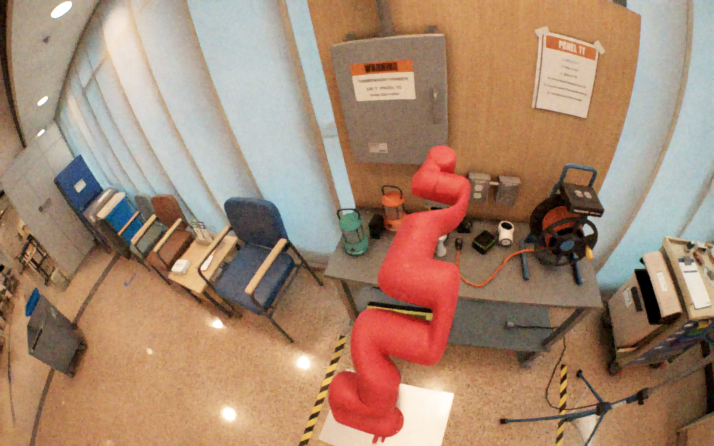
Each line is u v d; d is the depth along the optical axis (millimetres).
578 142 702
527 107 706
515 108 727
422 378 1366
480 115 796
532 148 804
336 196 1447
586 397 951
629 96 476
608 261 1108
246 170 1508
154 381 1438
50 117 1688
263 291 1465
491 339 1185
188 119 1312
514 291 835
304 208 1616
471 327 1262
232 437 1161
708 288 390
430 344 385
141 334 1795
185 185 1881
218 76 1041
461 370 1350
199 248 1900
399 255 429
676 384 583
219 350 1661
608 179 807
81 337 1742
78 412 983
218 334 1767
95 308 2098
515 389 1170
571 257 868
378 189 1200
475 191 978
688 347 519
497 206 1051
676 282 558
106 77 1139
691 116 354
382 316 443
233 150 1412
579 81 551
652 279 665
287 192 1551
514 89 681
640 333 685
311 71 940
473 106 782
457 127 861
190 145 1487
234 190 1707
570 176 810
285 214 1723
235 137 1328
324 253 1932
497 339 1176
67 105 1559
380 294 1521
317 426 1225
